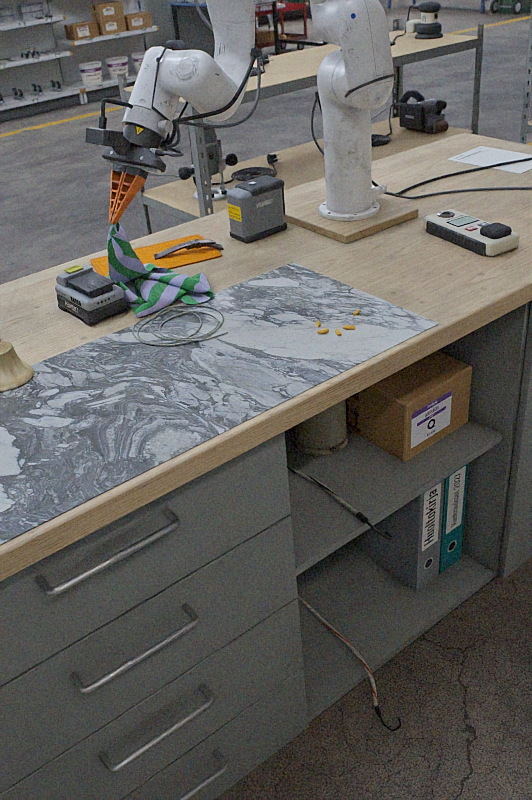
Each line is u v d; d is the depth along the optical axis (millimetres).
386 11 12031
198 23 8229
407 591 1732
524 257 1350
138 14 7566
